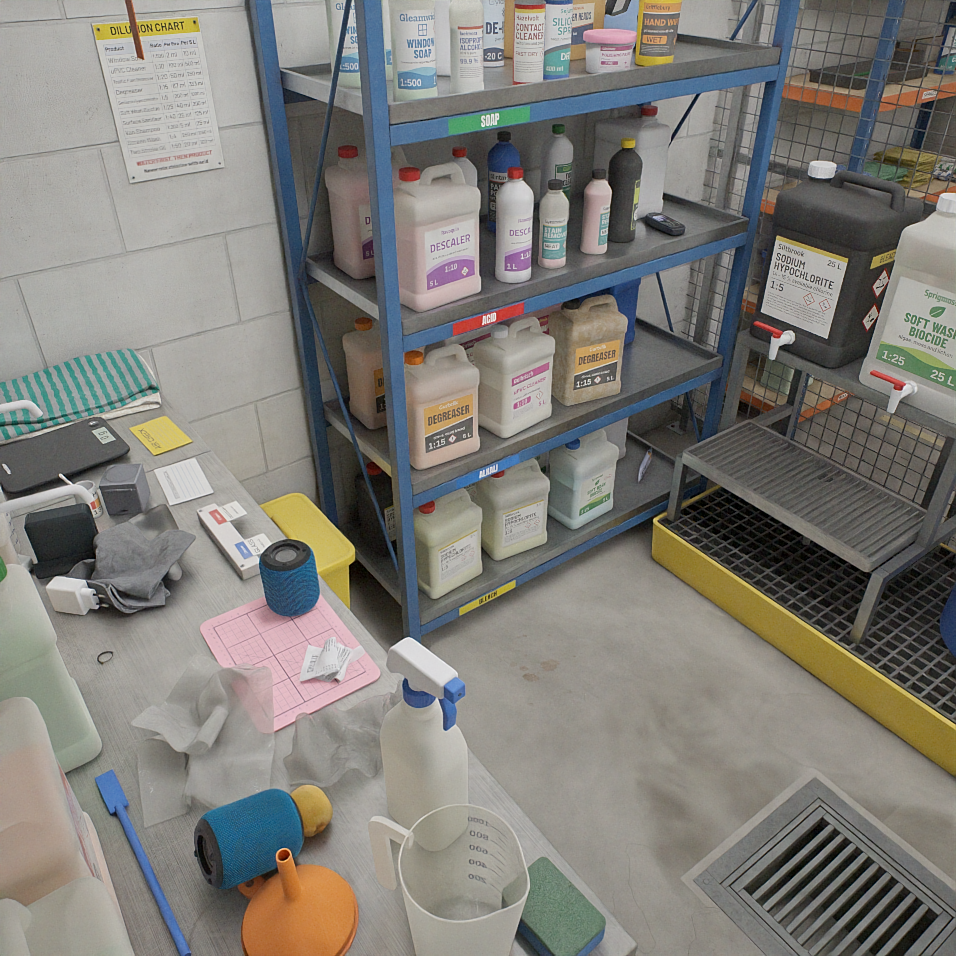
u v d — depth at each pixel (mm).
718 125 2753
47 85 1583
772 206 2944
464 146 2202
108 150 1698
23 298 1732
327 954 818
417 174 1700
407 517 2013
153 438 1616
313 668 1126
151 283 1877
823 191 2104
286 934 813
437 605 2264
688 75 1889
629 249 2141
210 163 1827
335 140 1979
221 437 2173
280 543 1200
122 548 1272
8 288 1706
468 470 2069
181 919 861
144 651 1165
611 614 2492
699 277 3076
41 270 1728
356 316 2249
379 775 1002
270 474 2324
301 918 817
